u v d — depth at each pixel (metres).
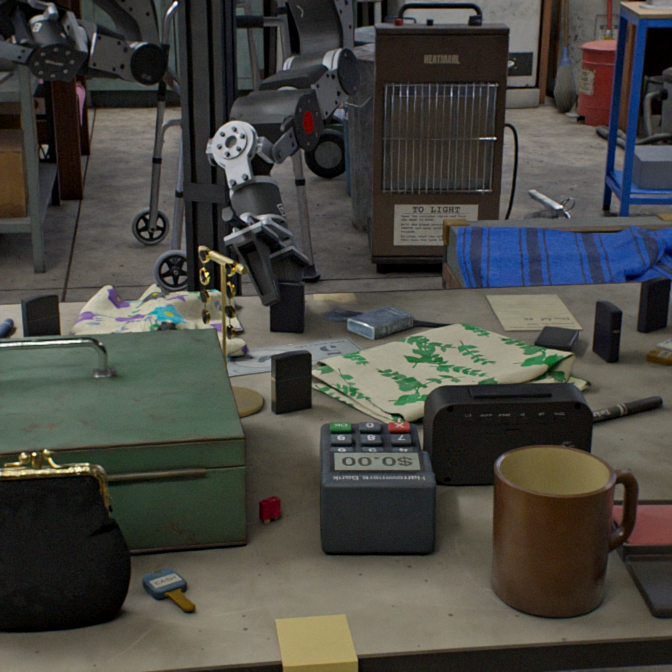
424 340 1.352
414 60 3.968
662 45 6.338
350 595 0.928
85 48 1.766
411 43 3.952
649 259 2.460
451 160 4.084
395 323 1.440
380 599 0.923
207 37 1.748
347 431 1.113
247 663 0.849
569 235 2.687
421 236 4.147
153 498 0.963
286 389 1.224
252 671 0.848
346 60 1.642
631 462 1.139
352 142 4.639
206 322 1.237
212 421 0.983
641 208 5.025
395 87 4.018
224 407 1.008
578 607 0.901
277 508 1.024
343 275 4.186
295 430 1.195
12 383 1.052
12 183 4.148
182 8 1.745
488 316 1.502
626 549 0.970
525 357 1.308
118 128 6.437
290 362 1.217
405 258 4.160
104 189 5.247
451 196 4.107
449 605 0.917
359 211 4.684
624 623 0.900
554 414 1.074
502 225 2.776
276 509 1.024
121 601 0.889
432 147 4.069
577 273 2.438
